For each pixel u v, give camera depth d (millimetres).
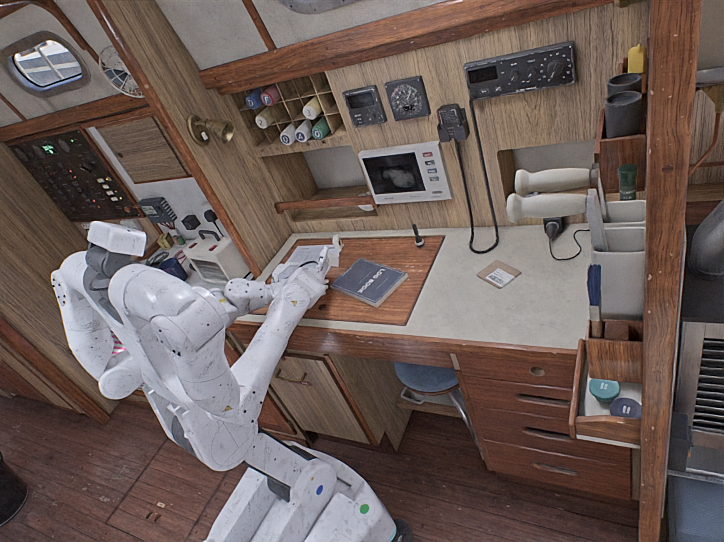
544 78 1161
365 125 1451
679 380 847
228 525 1433
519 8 1059
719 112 825
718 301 749
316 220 1846
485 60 1191
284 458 1360
